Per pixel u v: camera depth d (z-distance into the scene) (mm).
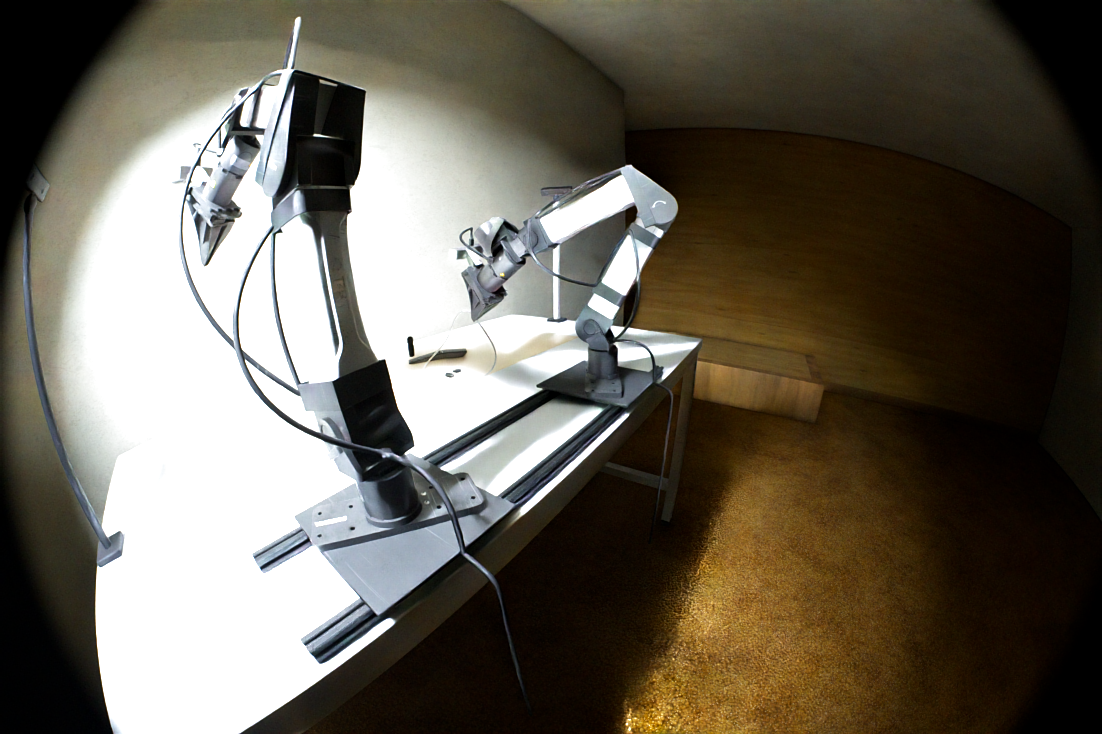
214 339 617
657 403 868
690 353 1070
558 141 1685
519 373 878
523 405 654
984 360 1826
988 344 1762
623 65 1737
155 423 474
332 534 301
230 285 629
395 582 270
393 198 1013
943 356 2137
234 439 512
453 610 338
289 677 165
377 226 995
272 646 186
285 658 181
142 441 436
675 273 3460
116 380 358
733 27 1080
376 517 322
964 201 1542
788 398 2416
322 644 195
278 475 434
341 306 280
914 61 646
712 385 2724
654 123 2848
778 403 2470
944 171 1574
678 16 1092
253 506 357
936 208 1779
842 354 2782
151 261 403
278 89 175
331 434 288
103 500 297
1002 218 1281
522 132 1441
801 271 2789
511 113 1344
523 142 1467
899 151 1800
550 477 478
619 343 1146
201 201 282
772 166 2589
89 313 258
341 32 585
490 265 731
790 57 1196
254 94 216
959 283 1849
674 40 1342
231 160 282
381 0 616
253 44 379
